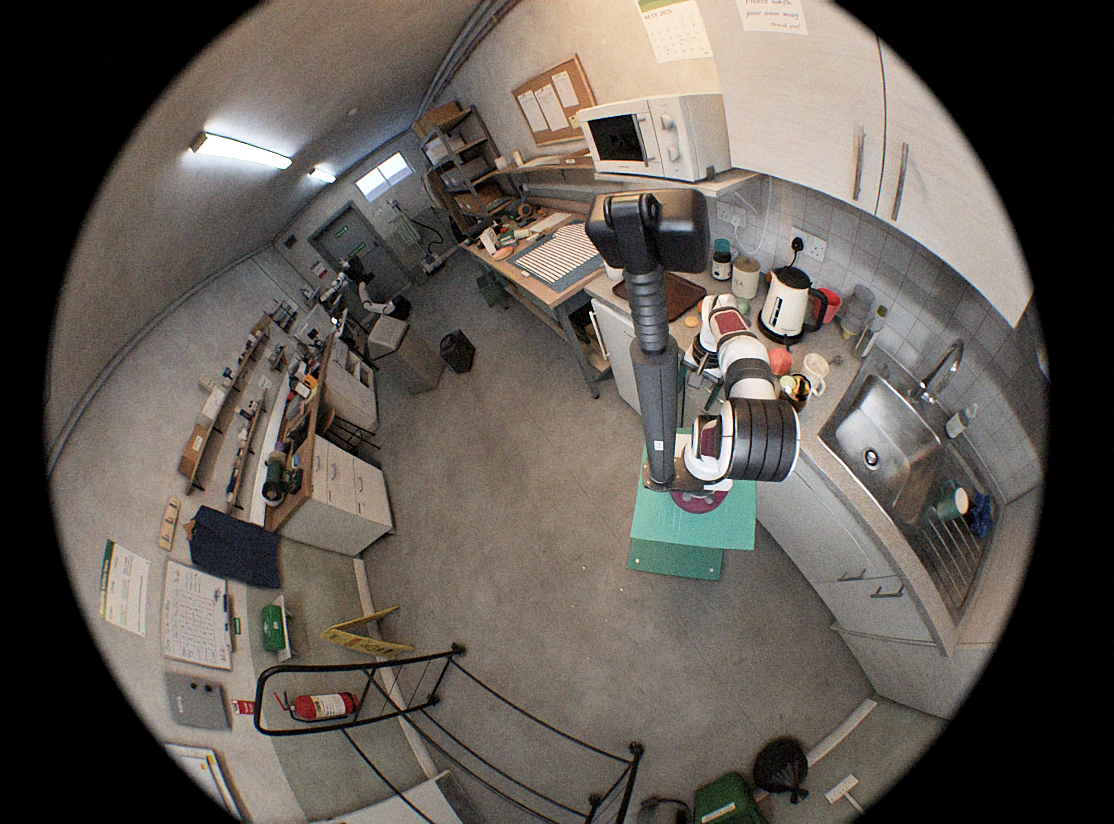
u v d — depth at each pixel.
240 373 1.696
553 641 1.304
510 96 1.178
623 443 1.770
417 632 1.565
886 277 0.406
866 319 0.564
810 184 0.328
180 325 1.035
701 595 1.168
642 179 0.712
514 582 1.563
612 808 0.581
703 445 0.390
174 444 0.819
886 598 0.371
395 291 5.064
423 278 4.593
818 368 0.603
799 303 0.607
